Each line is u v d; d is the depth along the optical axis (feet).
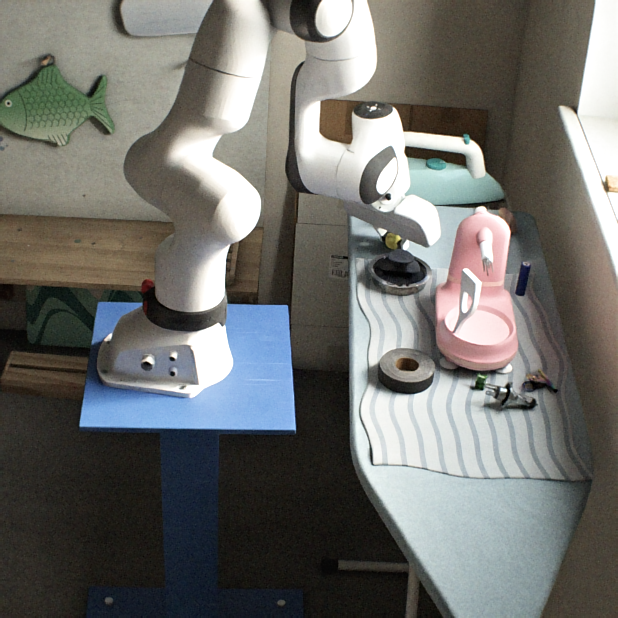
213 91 5.676
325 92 6.314
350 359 6.633
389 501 5.709
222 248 5.991
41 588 8.815
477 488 5.811
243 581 9.024
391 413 6.237
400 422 6.182
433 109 10.056
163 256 6.117
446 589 5.265
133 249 10.264
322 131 10.158
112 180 10.413
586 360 7.111
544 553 5.469
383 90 9.995
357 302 7.039
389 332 6.810
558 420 6.254
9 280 9.820
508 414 6.278
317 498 9.810
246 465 10.085
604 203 6.700
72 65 9.790
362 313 6.952
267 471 10.040
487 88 9.960
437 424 6.184
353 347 6.693
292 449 10.281
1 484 9.697
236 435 10.386
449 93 9.996
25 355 10.848
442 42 9.733
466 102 10.040
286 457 10.194
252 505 9.701
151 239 10.407
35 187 10.461
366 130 6.720
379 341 6.734
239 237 5.849
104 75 9.802
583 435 6.171
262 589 8.916
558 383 6.510
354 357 6.617
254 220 5.849
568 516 5.676
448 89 9.975
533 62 9.205
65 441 10.182
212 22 5.617
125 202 10.538
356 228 7.708
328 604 8.882
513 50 9.754
